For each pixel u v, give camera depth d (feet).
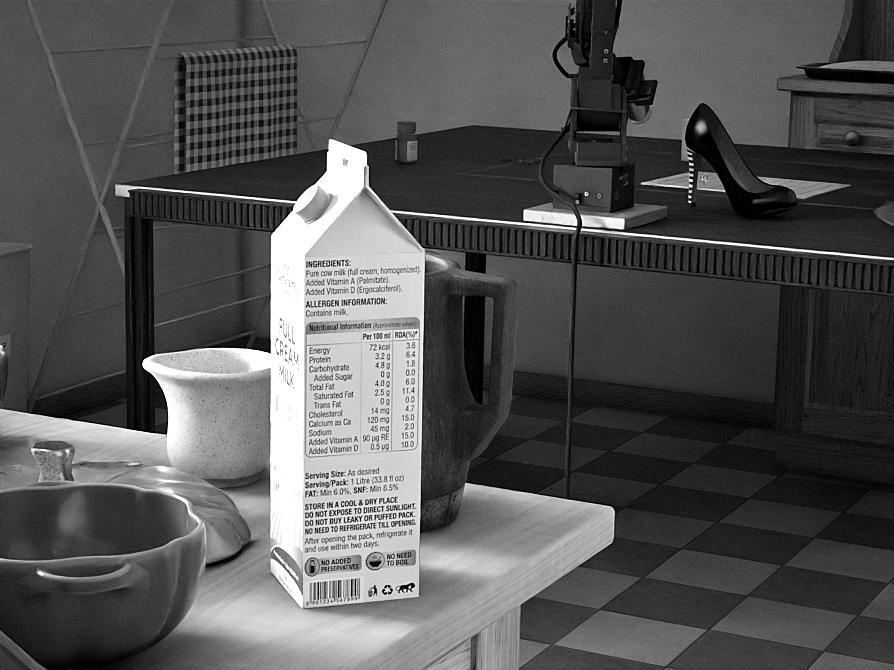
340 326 3.680
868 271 8.791
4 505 3.655
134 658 3.493
